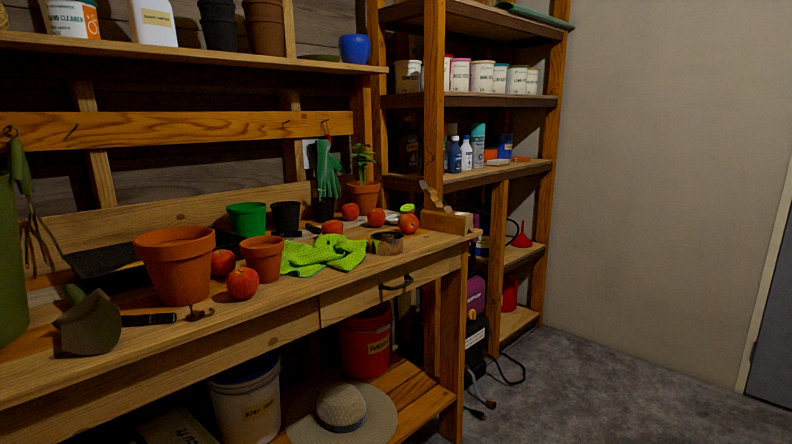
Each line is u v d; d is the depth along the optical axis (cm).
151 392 74.1
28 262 97.9
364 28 170.7
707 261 182.1
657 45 179.3
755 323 174.1
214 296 87.5
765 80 157.5
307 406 145.9
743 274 174.1
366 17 170.4
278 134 140.5
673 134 181.6
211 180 138.3
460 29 187.4
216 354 81.5
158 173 126.7
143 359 72.1
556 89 207.0
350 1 163.7
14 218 71.8
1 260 67.6
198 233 89.9
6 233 68.8
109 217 110.6
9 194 70.1
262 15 118.4
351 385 143.1
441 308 147.7
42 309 83.3
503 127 232.2
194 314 77.5
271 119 137.8
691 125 176.4
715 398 180.4
